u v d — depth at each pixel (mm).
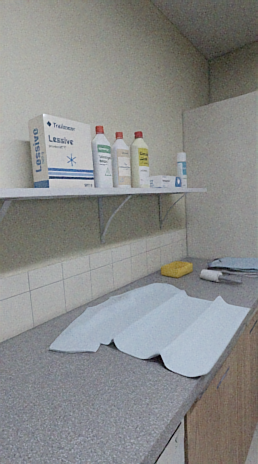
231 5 1571
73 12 1066
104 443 488
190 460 715
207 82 2161
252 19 1708
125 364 717
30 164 940
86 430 518
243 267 1416
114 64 1267
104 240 1250
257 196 1608
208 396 809
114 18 1257
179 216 1850
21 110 905
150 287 1250
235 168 1665
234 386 1031
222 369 907
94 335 873
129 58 1355
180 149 1829
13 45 877
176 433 652
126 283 1392
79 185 904
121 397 597
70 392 623
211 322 913
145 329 889
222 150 1700
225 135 1675
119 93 1304
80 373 690
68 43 1051
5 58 857
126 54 1335
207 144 1755
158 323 931
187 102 1889
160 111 1608
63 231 1066
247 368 1188
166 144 1677
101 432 511
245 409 1181
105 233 1237
